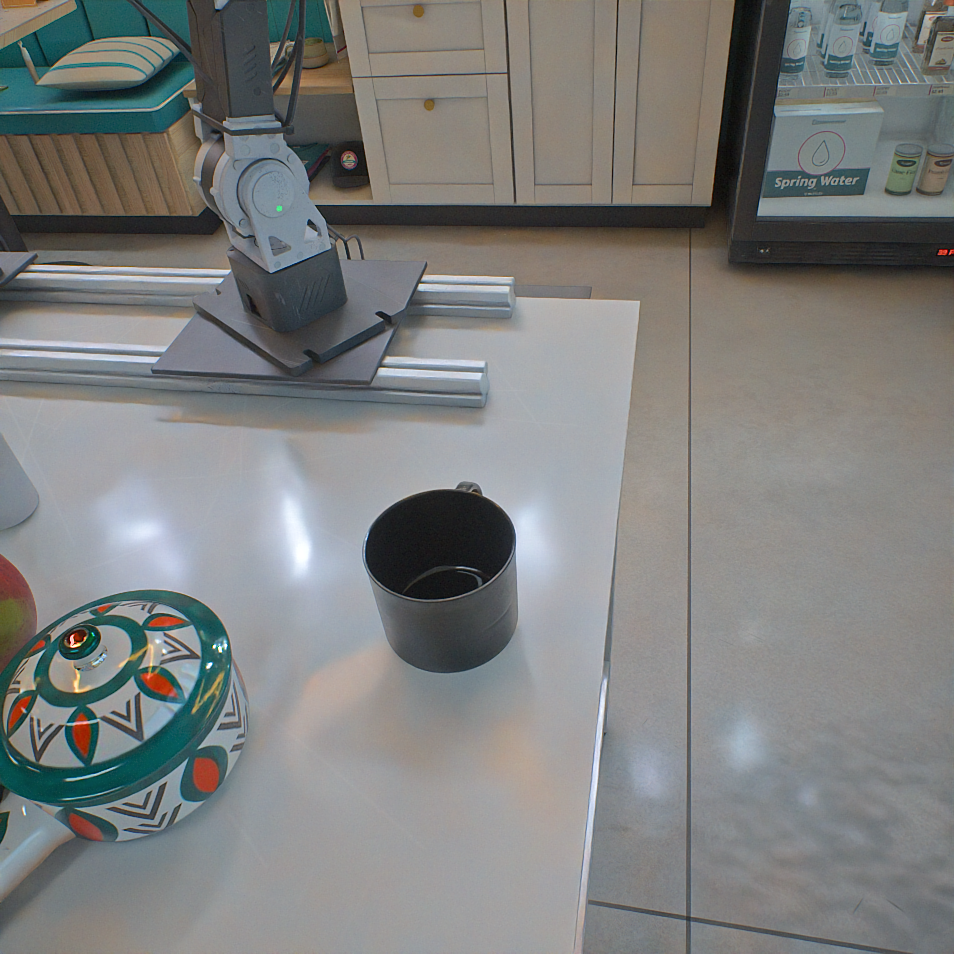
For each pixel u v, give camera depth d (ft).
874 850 3.777
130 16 8.797
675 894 3.710
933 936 3.502
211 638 1.525
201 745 1.427
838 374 6.374
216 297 2.615
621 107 7.460
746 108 6.852
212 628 1.545
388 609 1.598
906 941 3.497
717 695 4.426
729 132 8.387
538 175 8.058
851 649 4.566
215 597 1.890
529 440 2.205
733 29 8.166
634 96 7.375
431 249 8.443
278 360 2.322
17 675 1.433
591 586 1.822
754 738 4.228
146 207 8.852
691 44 7.027
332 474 2.170
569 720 1.586
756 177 6.887
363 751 1.574
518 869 1.390
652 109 7.443
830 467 5.631
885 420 5.937
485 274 7.972
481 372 2.307
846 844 3.807
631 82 7.300
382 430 2.288
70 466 2.287
